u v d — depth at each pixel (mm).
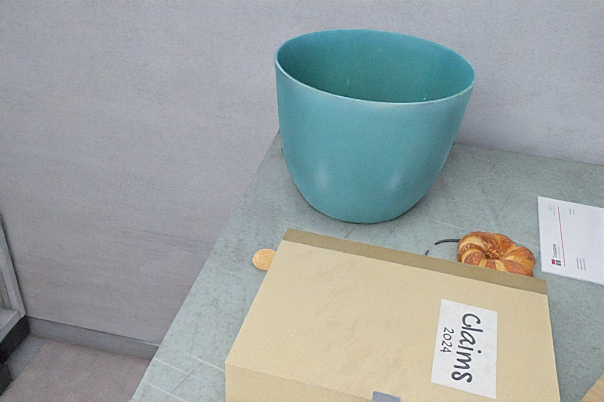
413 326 695
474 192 1076
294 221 972
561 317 830
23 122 1457
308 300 719
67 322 1837
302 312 703
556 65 1124
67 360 1814
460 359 659
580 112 1161
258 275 861
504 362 660
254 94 1285
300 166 918
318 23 1173
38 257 1706
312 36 1009
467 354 666
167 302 1696
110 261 1654
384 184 880
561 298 861
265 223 963
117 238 1602
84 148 1461
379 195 896
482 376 642
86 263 1679
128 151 1438
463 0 1095
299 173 932
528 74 1143
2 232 1645
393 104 792
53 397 1706
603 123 1164
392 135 824
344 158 856
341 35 1034
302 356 649
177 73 1297
